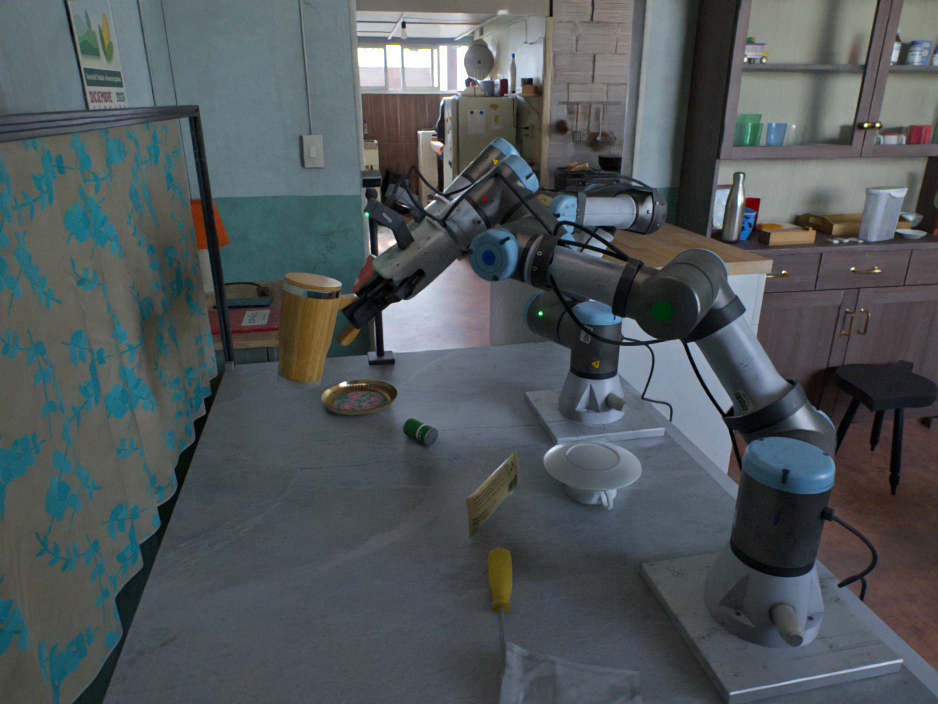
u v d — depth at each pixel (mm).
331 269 2612
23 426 592
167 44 2277
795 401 779
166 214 1140
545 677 697
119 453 864
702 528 952
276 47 2302
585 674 708
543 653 737
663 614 793
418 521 967
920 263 2579
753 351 792
